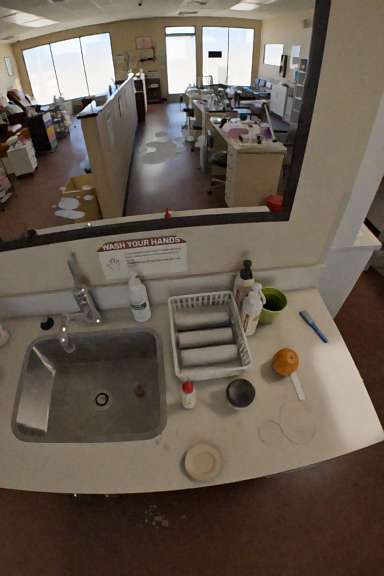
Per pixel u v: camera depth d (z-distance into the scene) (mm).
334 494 1068
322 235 722
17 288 740
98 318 800
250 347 733
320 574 816
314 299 840
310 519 1003
